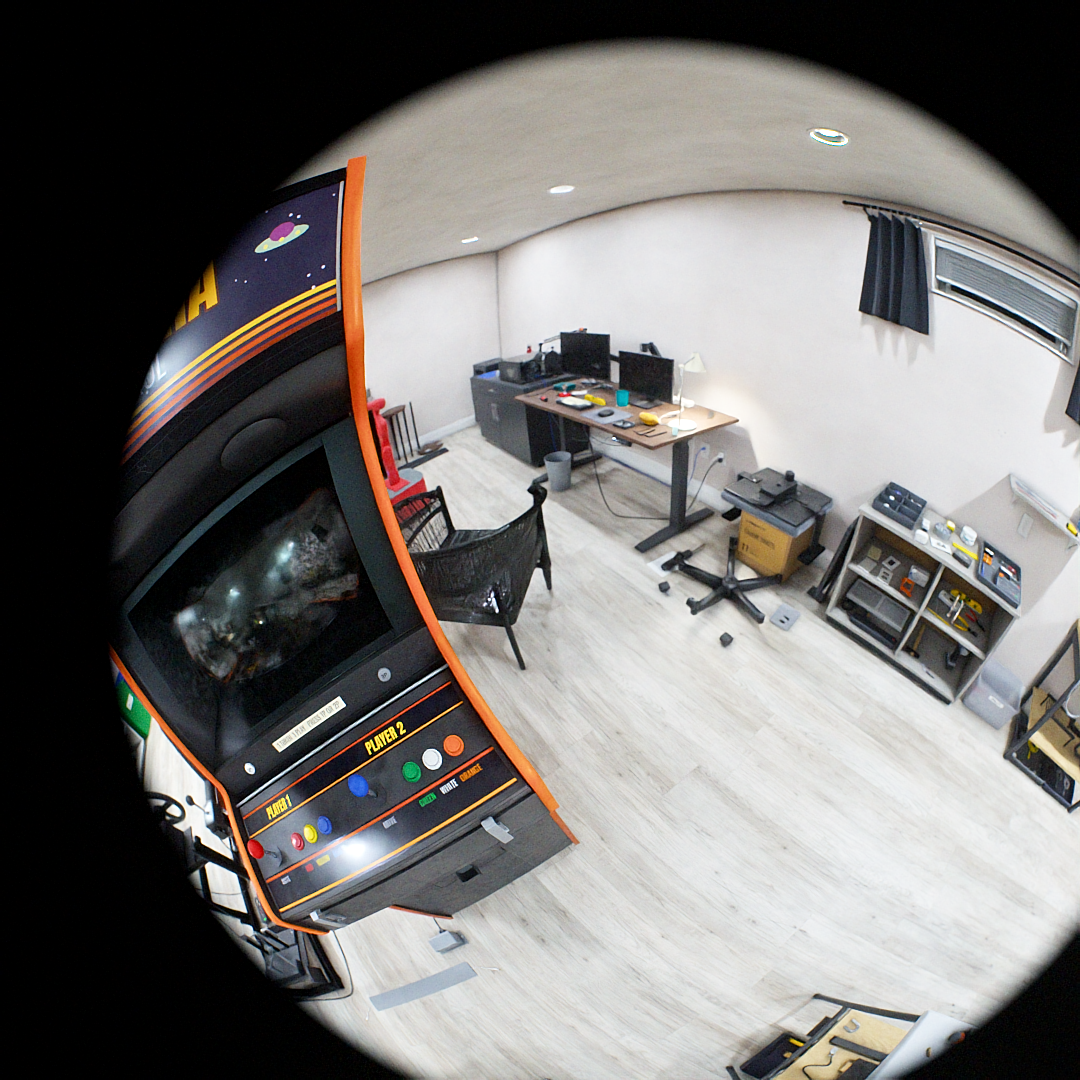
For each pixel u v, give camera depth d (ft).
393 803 1.408
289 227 0.278
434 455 12.298
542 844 3.408
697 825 4.372
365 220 2.531
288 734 1.317
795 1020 1.978
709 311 6.762
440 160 1.735
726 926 3.279
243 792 1.021
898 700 5.576
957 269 2.839
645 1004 2.409
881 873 3.489
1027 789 3.657
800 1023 1.918
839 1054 1.040
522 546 5.407
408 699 1.789
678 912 3.465
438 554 4.199
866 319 4.643
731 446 8.326
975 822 3.619
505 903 3.379
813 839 4.081
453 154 1.706
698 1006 2.366
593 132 1.977
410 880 1.353
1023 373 2.930
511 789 1.618
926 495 5.503
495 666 6.128
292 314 0.507
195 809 2.069
